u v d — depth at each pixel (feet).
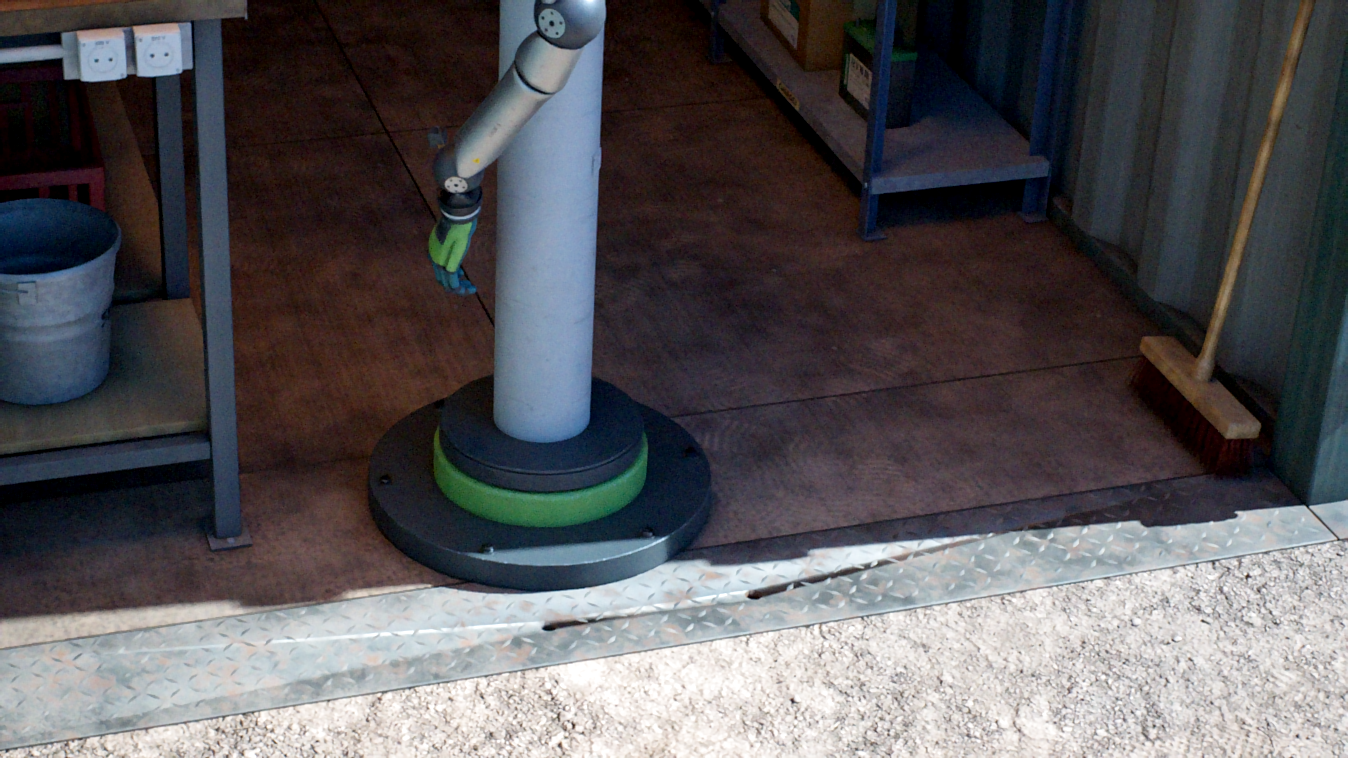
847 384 14.602
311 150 16.973
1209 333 13.974
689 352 14.837
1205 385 14.048
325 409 14.084
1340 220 13.060
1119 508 13.583
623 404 13.361
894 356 14.913
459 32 18.862
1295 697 12.210
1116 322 15.411
